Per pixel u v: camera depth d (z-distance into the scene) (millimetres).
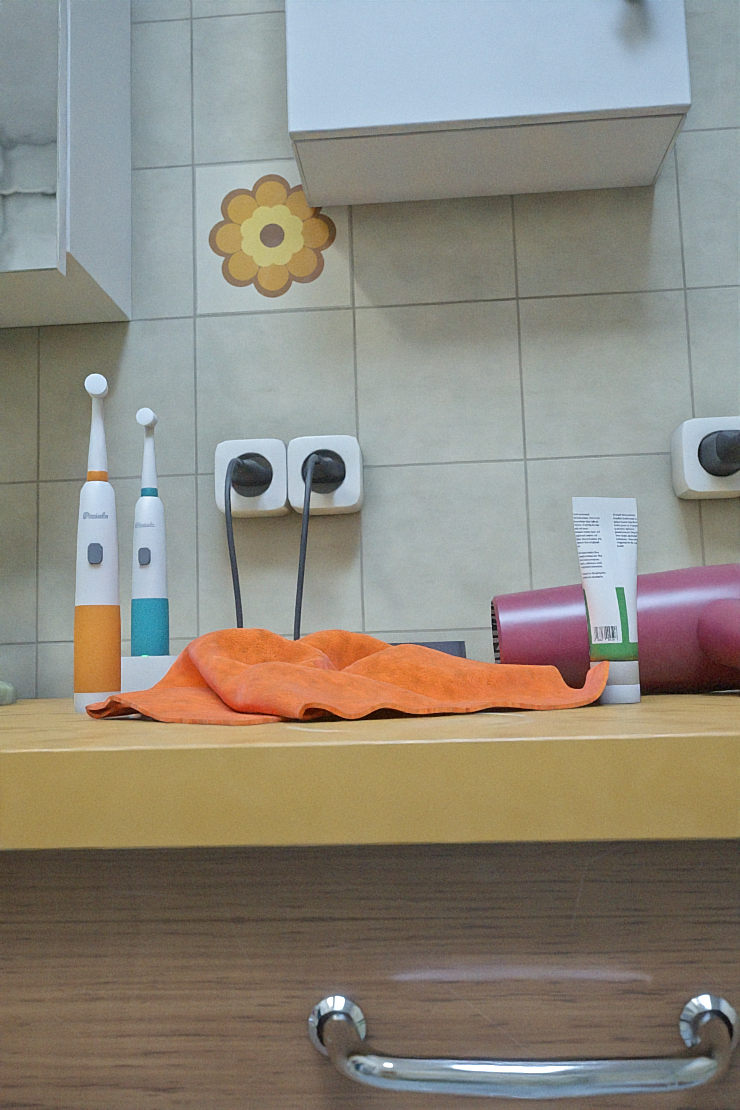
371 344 847
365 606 823
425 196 850
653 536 810
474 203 854
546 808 310
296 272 859
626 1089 275
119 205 843
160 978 331
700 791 307
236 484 822
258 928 330
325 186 827
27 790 323
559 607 567
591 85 728
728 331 824
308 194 841
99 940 334
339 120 740
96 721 472
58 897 337
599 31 732
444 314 845
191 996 329
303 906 330
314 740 325
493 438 830
